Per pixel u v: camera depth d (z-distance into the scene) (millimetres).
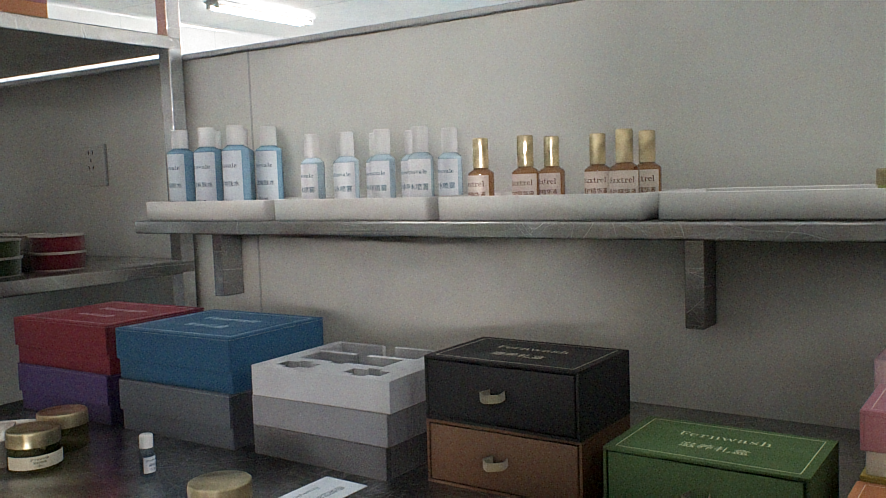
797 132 1032
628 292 1166
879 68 979
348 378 913
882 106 981
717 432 806
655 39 1116
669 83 1111
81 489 903
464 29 1273
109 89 1742
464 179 1295
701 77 1088
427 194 1154
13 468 954
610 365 837
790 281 1051
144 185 1709
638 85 1134
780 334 1062
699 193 916
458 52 1282
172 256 1612
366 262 1414
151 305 1304
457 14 1270
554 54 1196
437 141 1316
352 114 1403
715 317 1097
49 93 1854
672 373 1142
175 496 871
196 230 1337
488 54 1254
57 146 1855
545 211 1018
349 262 1434
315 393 940
